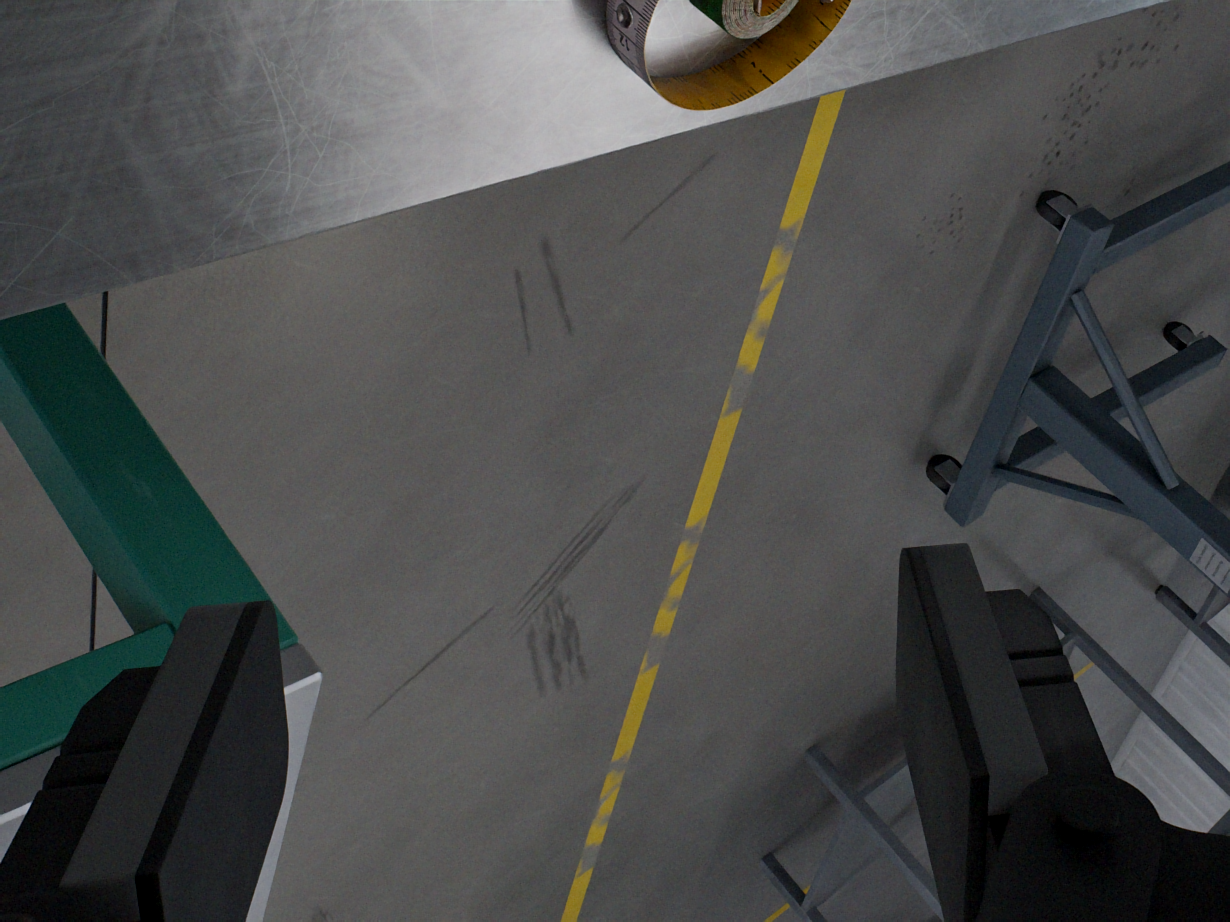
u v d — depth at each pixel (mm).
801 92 524
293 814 2258
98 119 334
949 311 2934
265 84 361
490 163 432
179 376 1618
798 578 3135
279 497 1841
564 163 455
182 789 121
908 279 2731
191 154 357
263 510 1834
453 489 2090
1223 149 3524
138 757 124
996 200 2809
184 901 119
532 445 2168
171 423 1648
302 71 367
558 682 2630
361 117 388
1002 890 114
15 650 1670
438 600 2217
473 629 2332
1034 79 2649
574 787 2918
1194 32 3030
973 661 141
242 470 1769
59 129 329
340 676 2146
